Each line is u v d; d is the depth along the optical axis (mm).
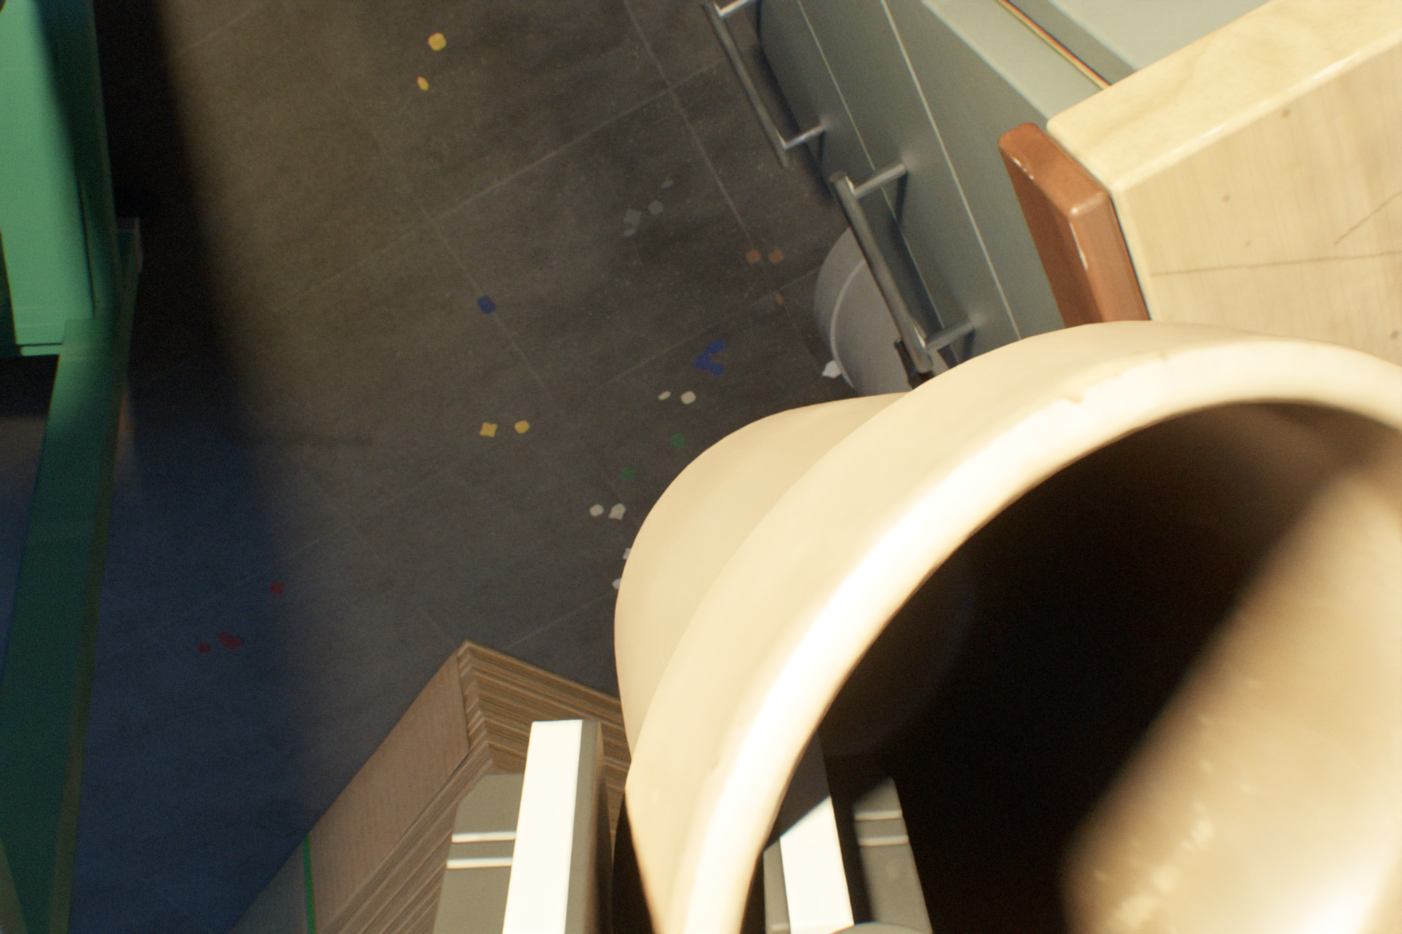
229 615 1432
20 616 749
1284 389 139
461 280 1287
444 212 1247
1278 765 198
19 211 936
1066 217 348
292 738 1541
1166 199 349
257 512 1373
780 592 135
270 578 1418
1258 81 348
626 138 1248
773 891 125
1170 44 381
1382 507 171
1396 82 345
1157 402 134
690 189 1289
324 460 1358
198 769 1535
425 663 1524
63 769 670
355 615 1468
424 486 1400
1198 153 344
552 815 137
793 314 1387
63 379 928
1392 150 357
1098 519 214
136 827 1562
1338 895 189
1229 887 199
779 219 1326
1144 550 210
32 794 655
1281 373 138
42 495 831
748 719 129
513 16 1166
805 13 786
